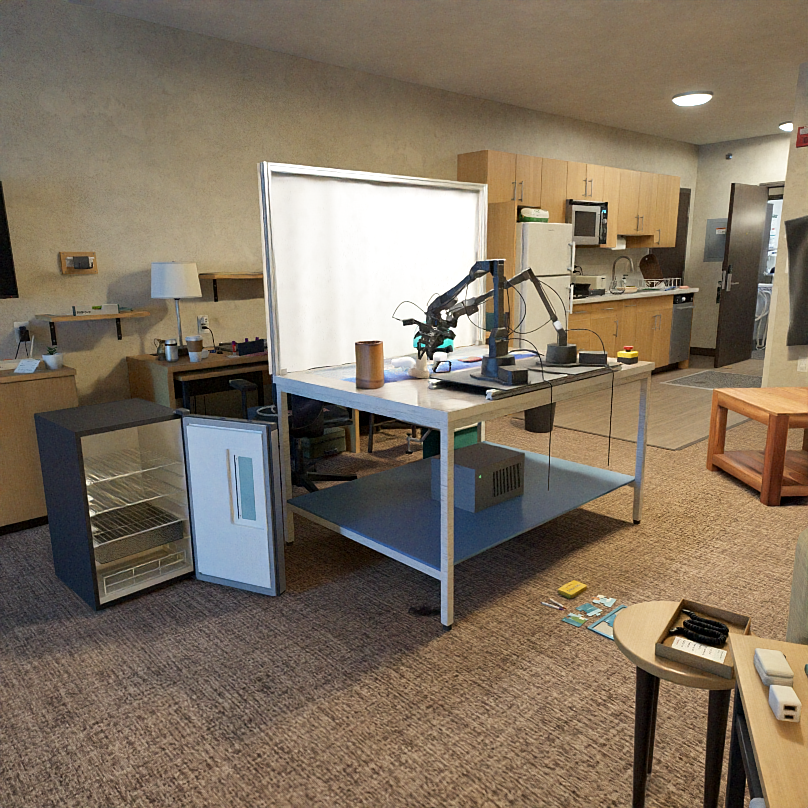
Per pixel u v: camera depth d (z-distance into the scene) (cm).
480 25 389.0
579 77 505.3
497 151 537.9
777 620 241.0
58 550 271.8
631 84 529.7
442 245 354.9
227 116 415.9
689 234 850.6
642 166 750.7
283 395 292.2
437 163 540.6
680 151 802.5
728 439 474.4
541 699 199.1
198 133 405.2
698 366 783.7
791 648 113.0
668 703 197.1
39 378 318.8
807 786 84.3
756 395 379.6
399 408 233.7
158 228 397.4
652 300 690.9
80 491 241.2
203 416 256.6
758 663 106.2
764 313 895.1
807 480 354.8
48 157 353.9
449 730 186.7
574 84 525.3
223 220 424.0
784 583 267.7
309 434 347.7
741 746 107.8
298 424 325.0
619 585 266.8
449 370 293.2
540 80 511.2
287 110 443.0
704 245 844.4
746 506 348.7
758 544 303.3
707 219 836.7
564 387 261.9
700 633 153.2
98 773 174.0
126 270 388.6
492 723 189.2
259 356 387.8
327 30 393.5
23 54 340.3
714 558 289.8
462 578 274.0
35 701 202.8
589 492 305.9
